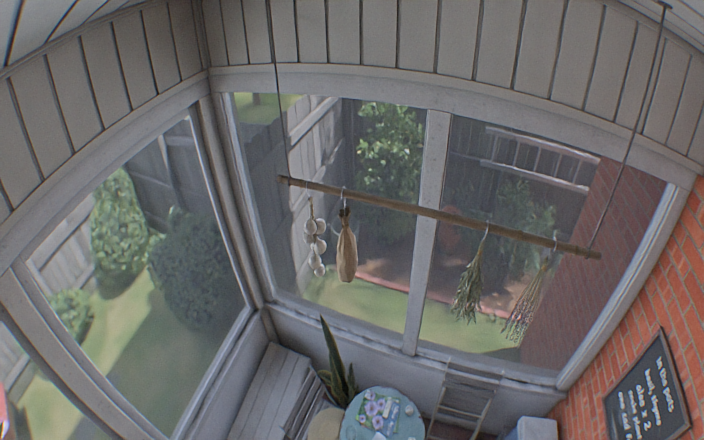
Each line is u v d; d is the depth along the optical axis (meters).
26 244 0.461
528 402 1.725
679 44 0.491
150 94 0.907
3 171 0.344
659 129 0.657
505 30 0.760
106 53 0.663
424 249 1.345
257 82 1.189
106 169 0.818
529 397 1.690
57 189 0.579
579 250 0.643
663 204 0.817
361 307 1.811
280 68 1.085
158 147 2.584
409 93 1.005
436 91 0.966
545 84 0.789
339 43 0.967
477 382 1.680
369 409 1.692
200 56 1.139
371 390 1.793
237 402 1.895
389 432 1.586
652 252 0.887
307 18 0.952
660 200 0.841
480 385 1.680
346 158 3.966
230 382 1.797
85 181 0.697
